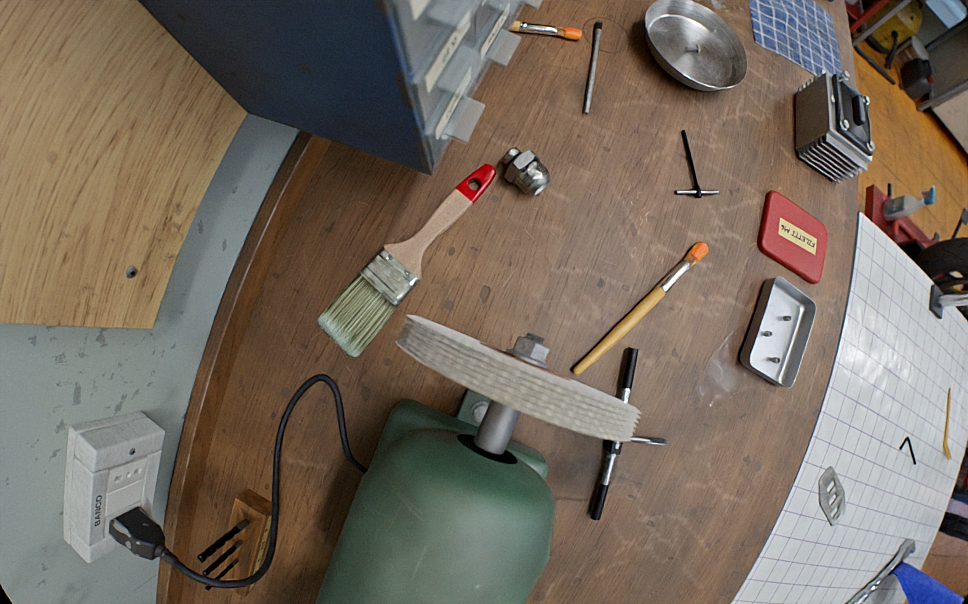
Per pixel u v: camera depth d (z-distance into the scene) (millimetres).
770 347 383
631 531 361
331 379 363
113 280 172
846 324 496
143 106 149
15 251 99
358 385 369
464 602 158
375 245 382
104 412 208
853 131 333
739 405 377
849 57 441
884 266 510
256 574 243
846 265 399
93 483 170
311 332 372
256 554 320
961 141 1359
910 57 1417
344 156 391
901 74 1500
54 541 151
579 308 382
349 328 364
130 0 107
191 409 321
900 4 1022
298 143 350
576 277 385
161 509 302
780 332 385
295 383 367
